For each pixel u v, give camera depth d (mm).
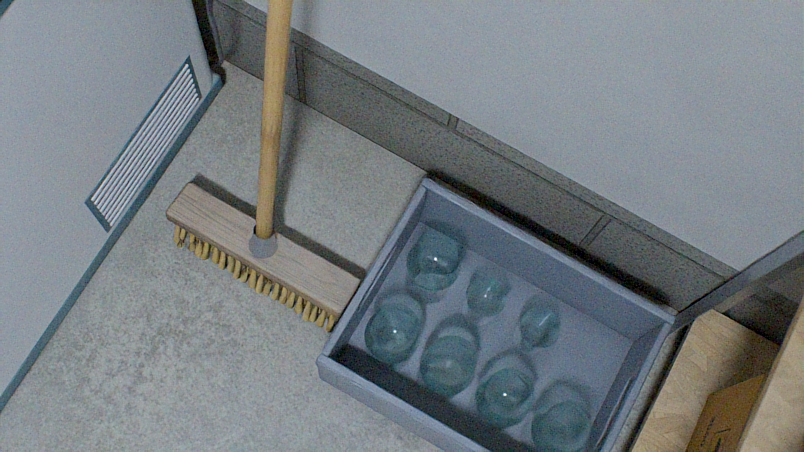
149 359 1488
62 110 1120
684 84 1009
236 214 1468
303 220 1565
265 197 1298
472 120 1343
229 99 1618
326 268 1451
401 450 1470
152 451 1449
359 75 1410
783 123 978
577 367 1509
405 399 1480
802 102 933
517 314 1528
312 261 1453
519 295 1537
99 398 1467
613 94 1097
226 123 1606
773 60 902
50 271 1320
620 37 996
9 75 979
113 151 1310
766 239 1201
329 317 1477
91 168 1273
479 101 1283
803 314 992
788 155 1021
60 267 1345
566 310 1534
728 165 1100
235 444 1459
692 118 1056
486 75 1212
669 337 1543
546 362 1509
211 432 1462
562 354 1514
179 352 1494
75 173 1237
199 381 1483
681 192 1211
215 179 1577
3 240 1149
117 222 1456
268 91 1085
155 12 1212
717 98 1000
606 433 1381
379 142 1595
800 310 1000
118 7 1117
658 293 1533
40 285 1313
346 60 1389
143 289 1519
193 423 1464
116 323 1501
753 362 1416
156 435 1456
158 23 1236
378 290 1521
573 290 1466
